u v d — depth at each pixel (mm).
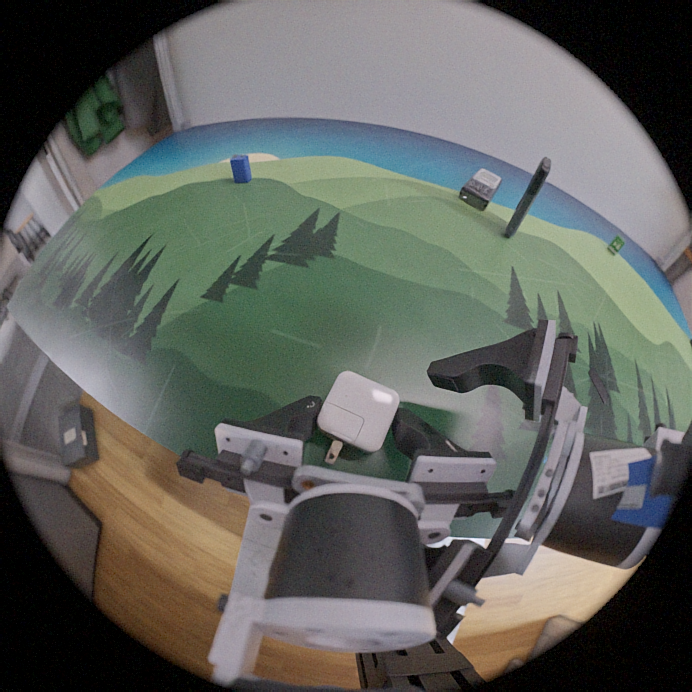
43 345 197
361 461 181
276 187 337
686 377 233
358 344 225
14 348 891
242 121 536
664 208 297
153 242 280
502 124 410
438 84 379
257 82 438
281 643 500
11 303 225
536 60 223
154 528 663
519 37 191
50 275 256
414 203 332
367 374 213
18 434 514
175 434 178
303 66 394
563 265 308
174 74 376
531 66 243
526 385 110
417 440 156
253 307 237
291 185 340
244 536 361
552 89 267
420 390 209
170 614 478
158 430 177
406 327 236
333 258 270
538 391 107
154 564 585
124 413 179
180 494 750
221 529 713
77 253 278
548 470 77
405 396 206
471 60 295
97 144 447
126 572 526
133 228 298
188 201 325
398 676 66
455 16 204
